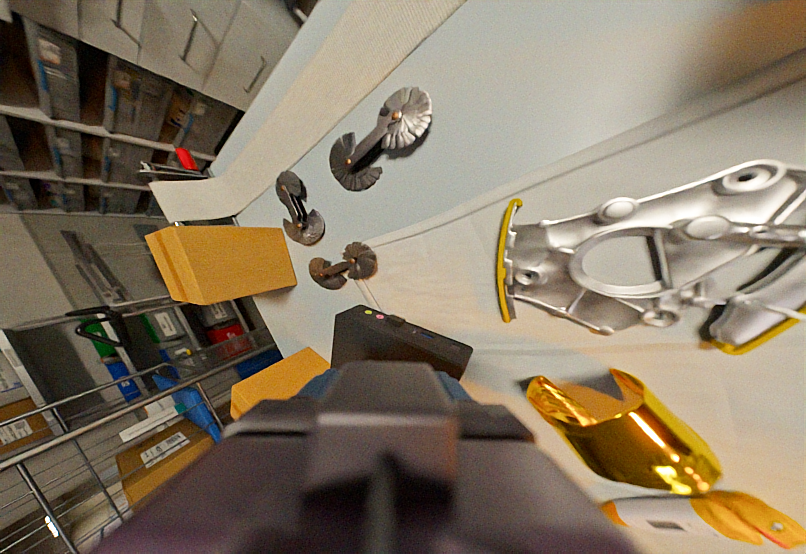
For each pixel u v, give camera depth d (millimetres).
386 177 184
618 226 118
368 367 70
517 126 131
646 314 120
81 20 700
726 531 124
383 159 181
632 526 155
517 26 118
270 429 62
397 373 65
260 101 232
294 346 356
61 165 1347
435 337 194
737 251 98
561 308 139
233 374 2345
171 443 638
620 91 107
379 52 157
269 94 223
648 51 100
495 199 147
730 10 87
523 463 52
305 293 295
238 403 251
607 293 127
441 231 173
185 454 580
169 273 237
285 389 260
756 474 123
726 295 104
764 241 91
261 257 254
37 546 4126
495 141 139
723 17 88
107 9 691
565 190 128
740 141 94
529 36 117
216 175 321
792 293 93
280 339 374
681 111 99
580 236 128
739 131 94
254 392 247
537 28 115
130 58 827
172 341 2068
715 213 101
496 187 145
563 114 120
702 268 105
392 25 148
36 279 1621
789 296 93
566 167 125
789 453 114
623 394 143
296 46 191
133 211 2045
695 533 134
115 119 1235
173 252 209
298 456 51
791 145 89
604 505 170
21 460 396
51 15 673
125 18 721
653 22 97
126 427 1714
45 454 1438
